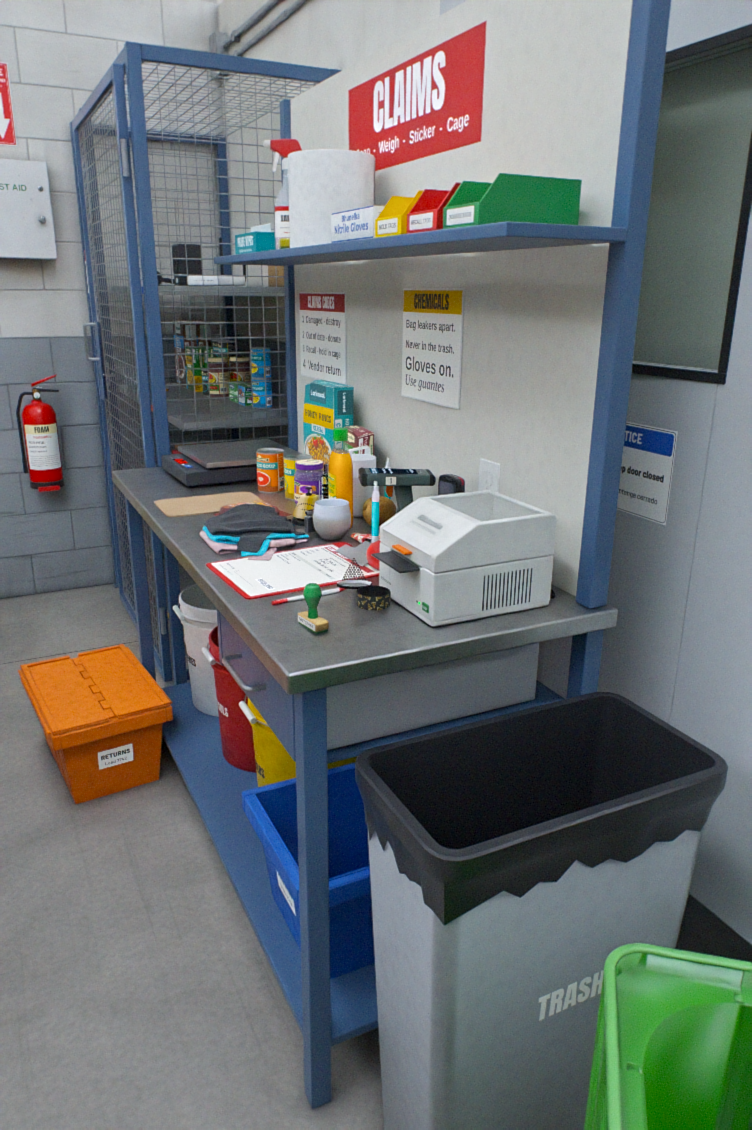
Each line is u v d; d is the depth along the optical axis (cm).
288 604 144.1
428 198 141.8
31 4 332.2
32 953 184.5
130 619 372.3
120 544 368.3
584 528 141.4
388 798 112.7
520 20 141.5
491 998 115.0
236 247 239.6
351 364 222.5
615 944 124.3
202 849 219.4
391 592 146.3
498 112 150.4
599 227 120.9
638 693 167.4
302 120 229.8
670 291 154.1
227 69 247.2
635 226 123.6
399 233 144.4
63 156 352.8
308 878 133.1
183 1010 170.2
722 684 147.2
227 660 148.5
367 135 196.6
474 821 136.3
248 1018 168.5
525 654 146.4
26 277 360.1
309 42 281.3
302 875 134.9
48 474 372.4
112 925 192.8
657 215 154.4
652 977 91.5
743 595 140.4
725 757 148.9
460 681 141.5
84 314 374.8
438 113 168.0
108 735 232.3
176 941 188.3
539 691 155.7
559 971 120.1
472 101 157.0
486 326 163.0
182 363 373.2
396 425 203.6
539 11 136.9
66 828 227.4
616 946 124.6
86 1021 167.4
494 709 148.8
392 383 202.5
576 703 140.0
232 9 344.6
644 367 153.3
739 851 148.9
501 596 138.7
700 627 150.0
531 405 153.4
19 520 388.7
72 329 374.4
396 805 111.1
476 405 170.1
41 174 340.1
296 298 252.0
